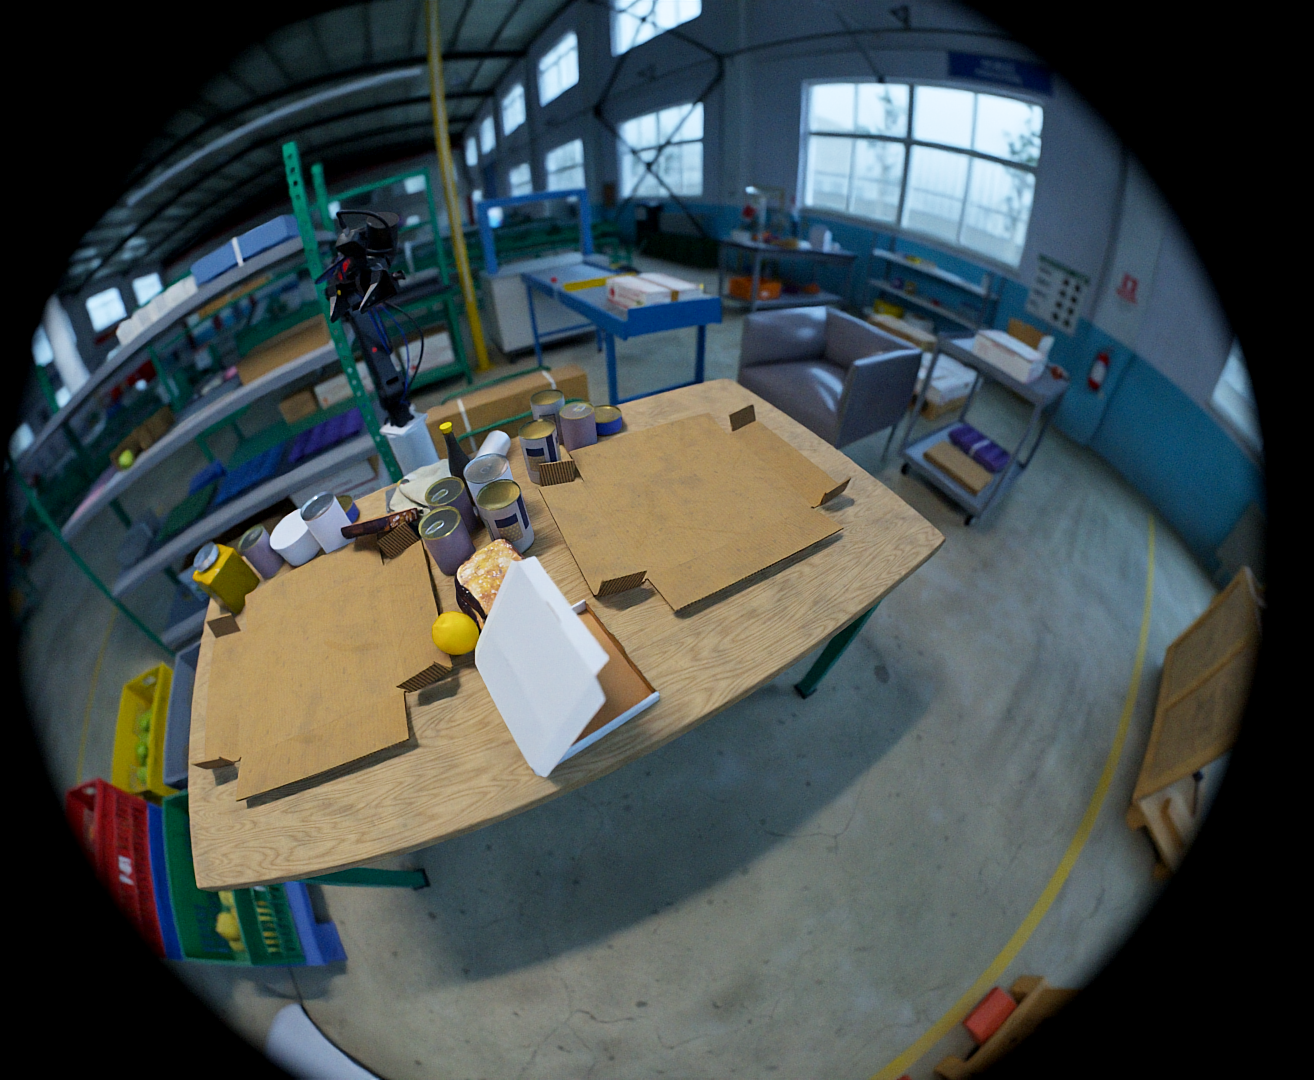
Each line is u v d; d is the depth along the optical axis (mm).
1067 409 2488
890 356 1477
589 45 5160
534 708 418
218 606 595
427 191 1793
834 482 753
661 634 567
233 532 1382
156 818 490
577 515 719
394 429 950
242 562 592
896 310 3884
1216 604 560
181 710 806
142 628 1012
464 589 568
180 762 685
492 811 400
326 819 362
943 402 2420
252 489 1239
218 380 1779
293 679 497
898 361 1507
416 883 785
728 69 3460
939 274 3045
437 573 653
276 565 655
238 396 920
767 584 618
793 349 1905
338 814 370
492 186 16644
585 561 639
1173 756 460
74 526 575
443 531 595
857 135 3091
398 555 670
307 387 2614
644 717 485
